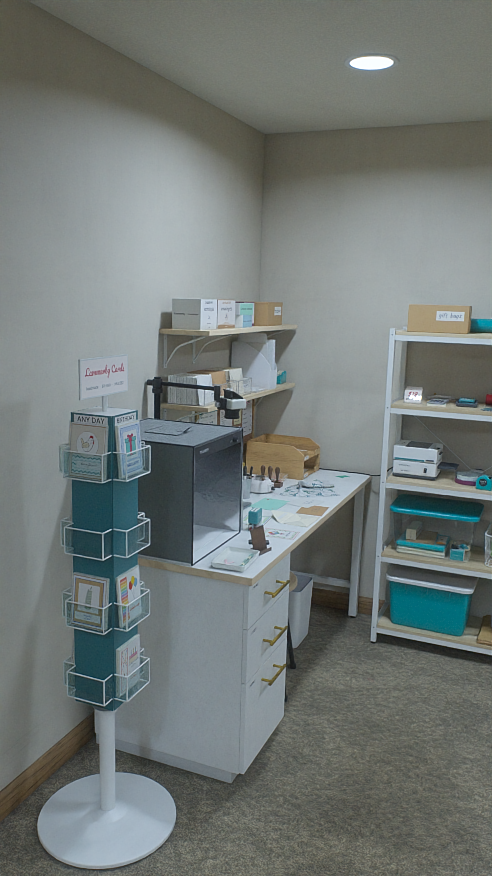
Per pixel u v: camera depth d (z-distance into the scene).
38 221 2.253
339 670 3.358
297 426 3.958
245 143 3.572
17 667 2.368
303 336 3.866
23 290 2.221
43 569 2.443
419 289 3.600
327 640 3.649
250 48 2.476
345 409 3.840
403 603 3.573
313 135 3.681
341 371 3.816
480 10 2.100
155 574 2.531
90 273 2.522
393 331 3.349
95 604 2.133
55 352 2.390
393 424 3.755
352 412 3.828
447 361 3.603
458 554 3.454
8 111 2.091
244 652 2.445
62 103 2.302
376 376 3.750
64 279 2.396
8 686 2.336
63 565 2.543
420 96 3.002
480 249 3.464
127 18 2.235
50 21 2.216
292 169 3.749
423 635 3.524
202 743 2.567
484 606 3.722
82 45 2.365
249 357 3.595
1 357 2.162
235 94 3.047
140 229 2.785
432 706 3.081
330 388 3.854
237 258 3.616
